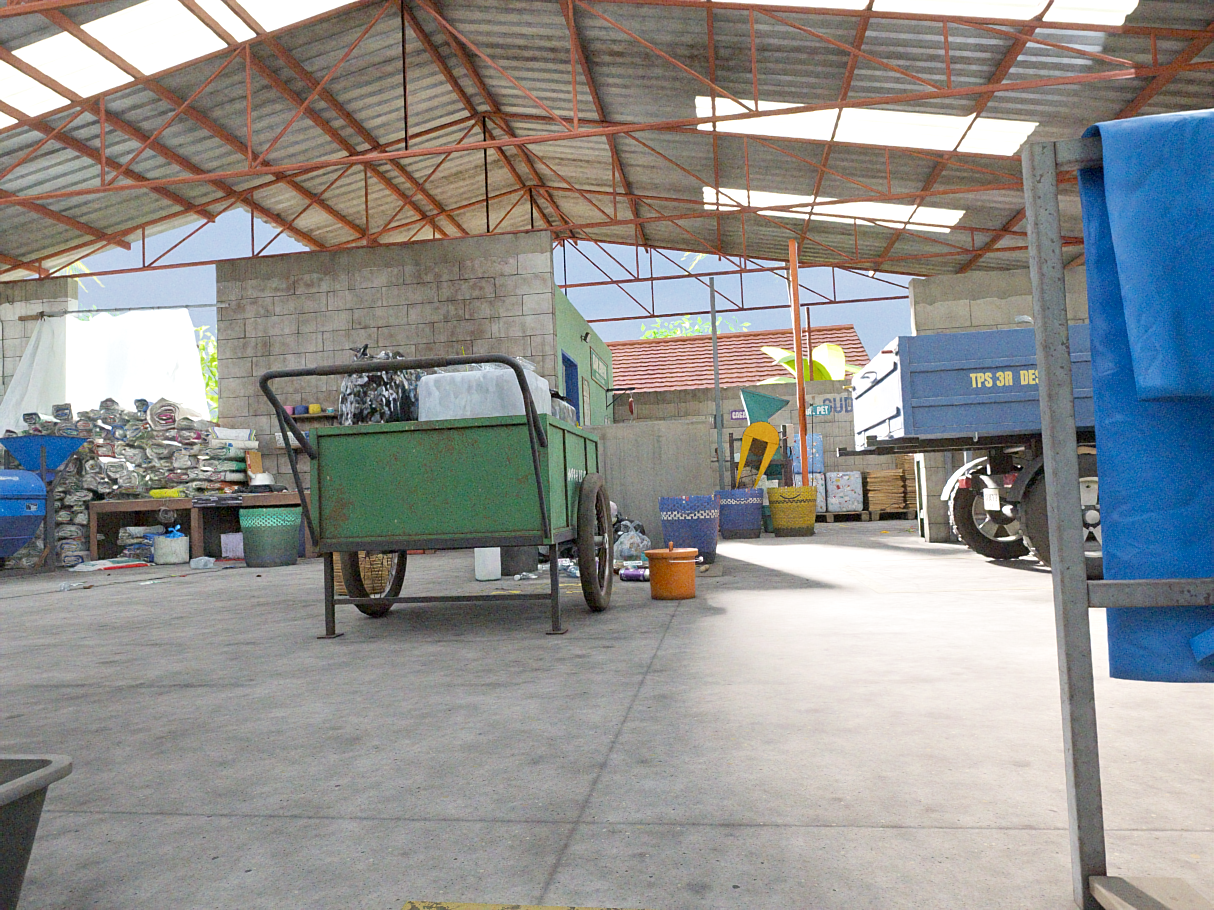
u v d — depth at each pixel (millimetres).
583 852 993
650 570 3472
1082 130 7219
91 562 7382
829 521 10736
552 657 2258
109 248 9643
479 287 8359
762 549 6243
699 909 843
